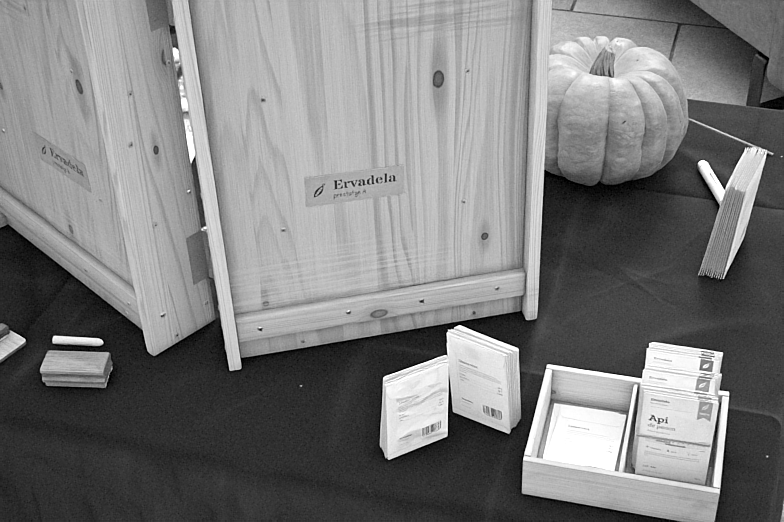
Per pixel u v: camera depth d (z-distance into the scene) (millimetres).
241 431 1412
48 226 1599
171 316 1499
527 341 1507
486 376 1353
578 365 1473
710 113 1865
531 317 1532
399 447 1366
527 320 1535
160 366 1497
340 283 1464
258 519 1406
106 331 1547
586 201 1713
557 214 1693
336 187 1382
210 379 1477
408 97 1333
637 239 1647
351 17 1264
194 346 1521
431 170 1395
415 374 1305
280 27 1255
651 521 1297
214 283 1609
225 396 1455
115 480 1469
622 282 1583
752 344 1490
